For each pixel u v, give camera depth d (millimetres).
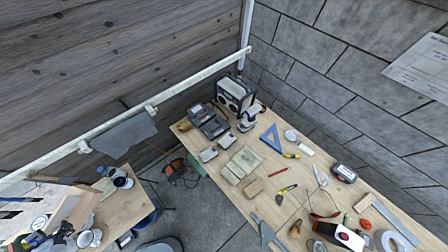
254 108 933
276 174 967
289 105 1411
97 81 838
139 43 834
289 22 971
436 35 584
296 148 1048
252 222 846
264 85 1501
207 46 1143
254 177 961
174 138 1822
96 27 677
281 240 805
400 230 814
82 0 595
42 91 723
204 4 904
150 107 836
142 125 858
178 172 1612
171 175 1542
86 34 673
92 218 977
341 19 773
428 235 805
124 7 688
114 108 1024
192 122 1134
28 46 593
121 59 837
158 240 1458
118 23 715
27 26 560
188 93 1393
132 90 1013
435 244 787
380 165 1096
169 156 1920
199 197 1689
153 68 994
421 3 572
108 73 844
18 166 900
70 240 867
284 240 805
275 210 872
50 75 696
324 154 1025
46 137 883
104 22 682
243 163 982
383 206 866
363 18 713
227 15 1058
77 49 692
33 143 863
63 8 580
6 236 1545
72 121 915
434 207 990
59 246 637
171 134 1715
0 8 497
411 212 1138
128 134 846
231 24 1136
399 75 727
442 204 944
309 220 846
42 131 845
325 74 1001
